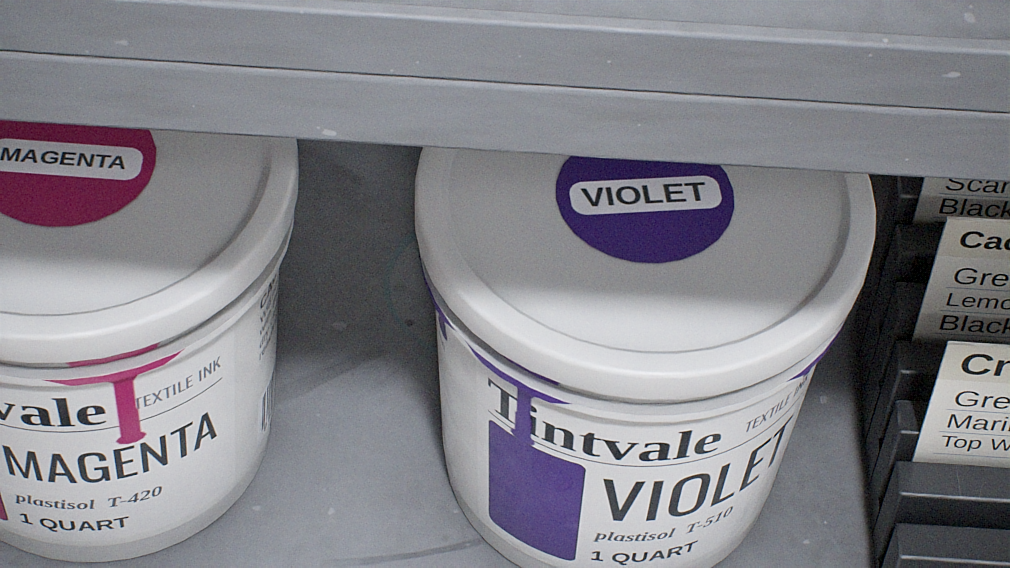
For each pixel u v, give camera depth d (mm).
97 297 563
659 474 599
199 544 661
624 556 636
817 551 669
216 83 417
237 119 424
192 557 658
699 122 419
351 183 757
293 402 696
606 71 410
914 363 649
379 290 727
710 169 600
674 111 417
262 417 656
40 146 595
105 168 591
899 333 660
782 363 564
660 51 405
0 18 406
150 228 578
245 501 672
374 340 714
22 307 560
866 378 699
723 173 599
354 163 763
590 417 579
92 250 573
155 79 417
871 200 594
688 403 571
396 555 662
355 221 746
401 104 419
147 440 607
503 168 598
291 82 416
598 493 608
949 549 633
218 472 644
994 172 426
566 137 424
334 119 423
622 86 413
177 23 405
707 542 643
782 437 625
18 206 581
